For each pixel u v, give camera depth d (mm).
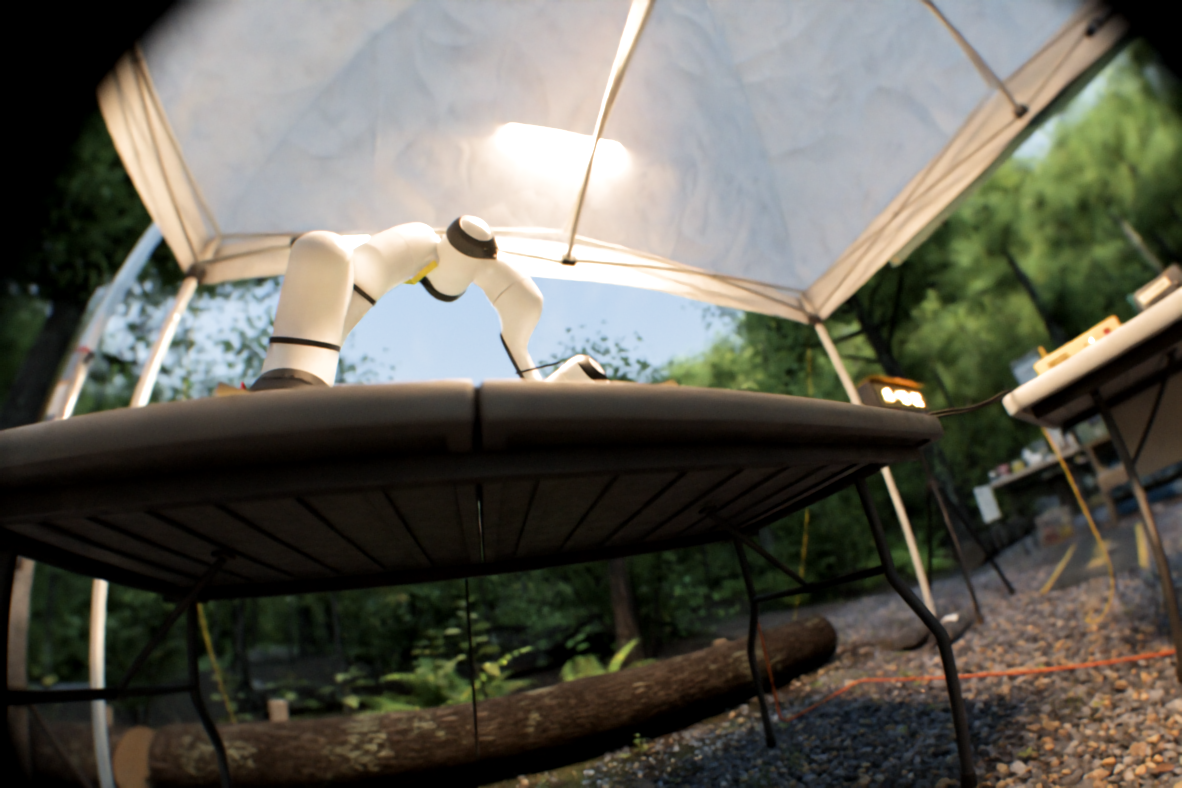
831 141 1309
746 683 1531
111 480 194
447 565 892
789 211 1697
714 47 1066
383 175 1035
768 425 472
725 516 1033
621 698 1320
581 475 419
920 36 762
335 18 534
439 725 1092
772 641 1676
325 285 418
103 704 378
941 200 1253
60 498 157
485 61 878
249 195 836
